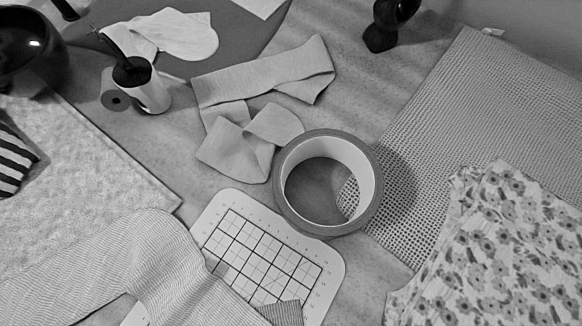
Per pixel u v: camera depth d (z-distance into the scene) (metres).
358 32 0.409
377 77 0.380
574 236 0.293
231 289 0.277
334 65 0.386
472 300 0.271
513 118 0.353
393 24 0.344
